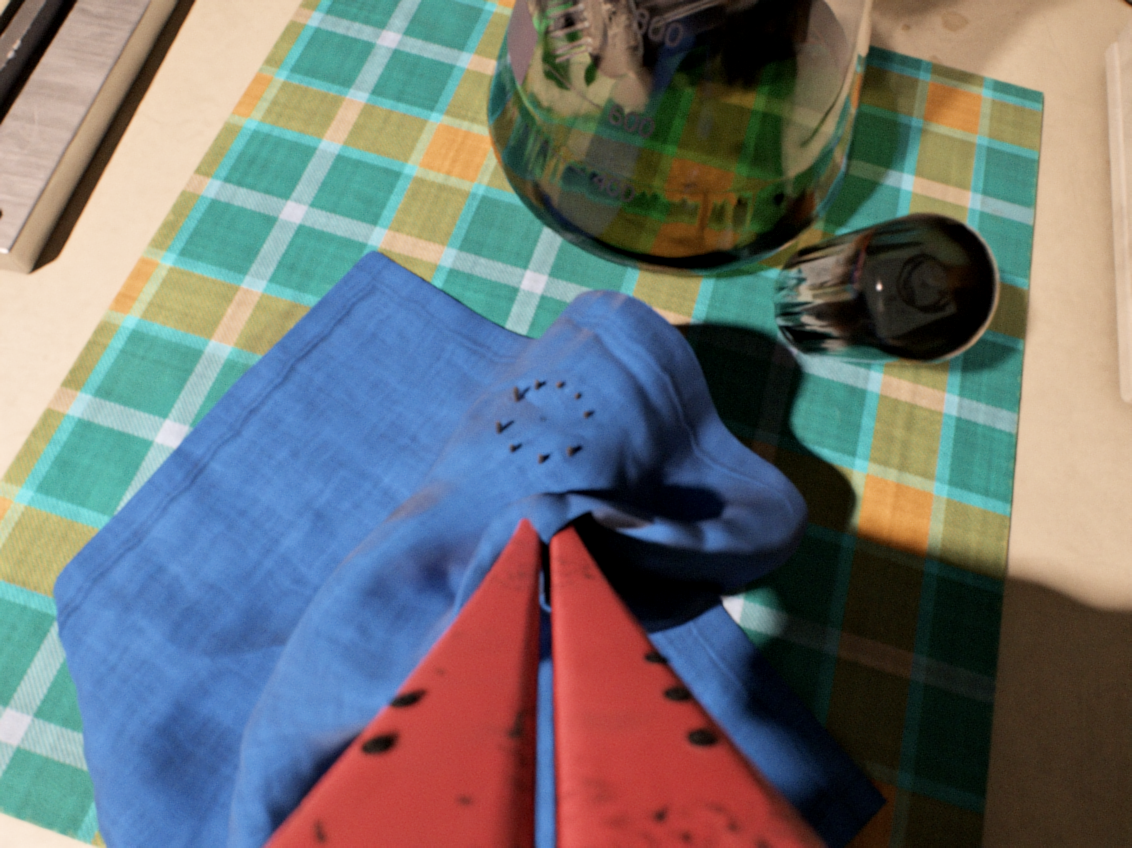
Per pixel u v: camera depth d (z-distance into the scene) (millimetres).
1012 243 297
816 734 224
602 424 176
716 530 173
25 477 241
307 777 176
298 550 236
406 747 88
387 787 81
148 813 200
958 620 241
